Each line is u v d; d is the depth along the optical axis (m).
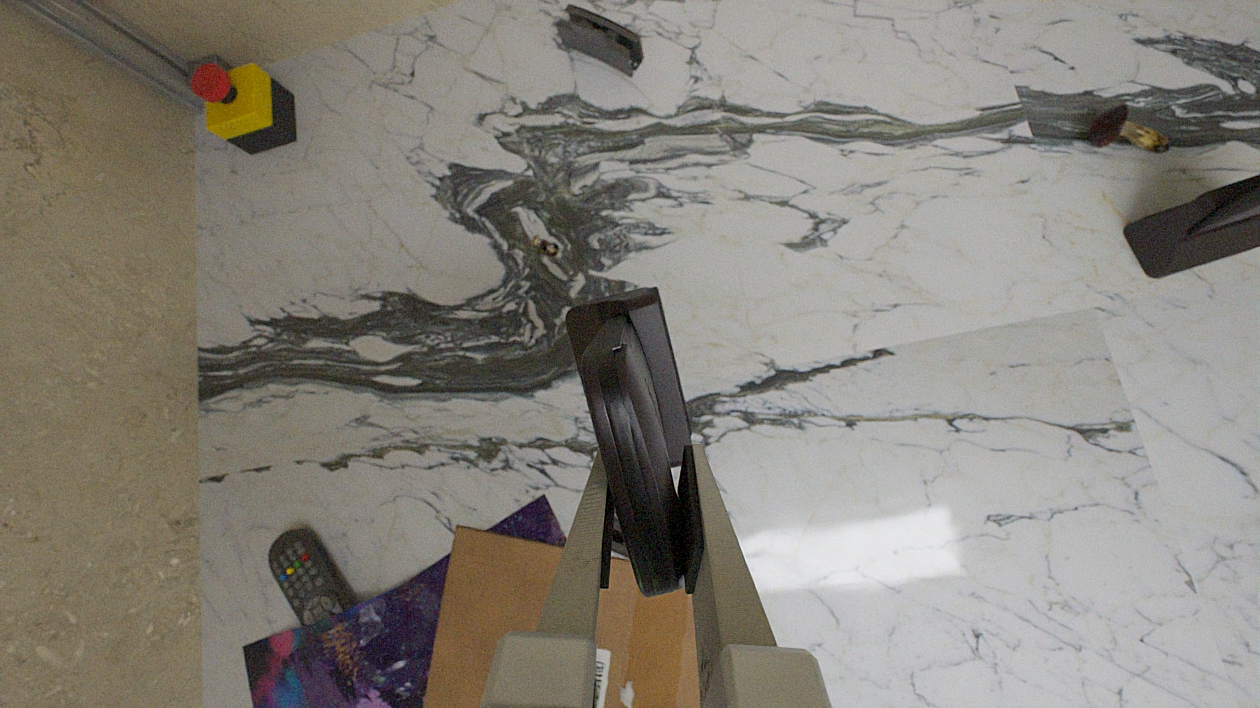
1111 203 0.398
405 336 0.498
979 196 0.417
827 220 0.438
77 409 0.430
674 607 0.409
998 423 0.389
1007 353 0.395
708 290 0.448
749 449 0.421
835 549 0.397
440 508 0.464
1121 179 0.399
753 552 0.408
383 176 0.532
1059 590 0.365
